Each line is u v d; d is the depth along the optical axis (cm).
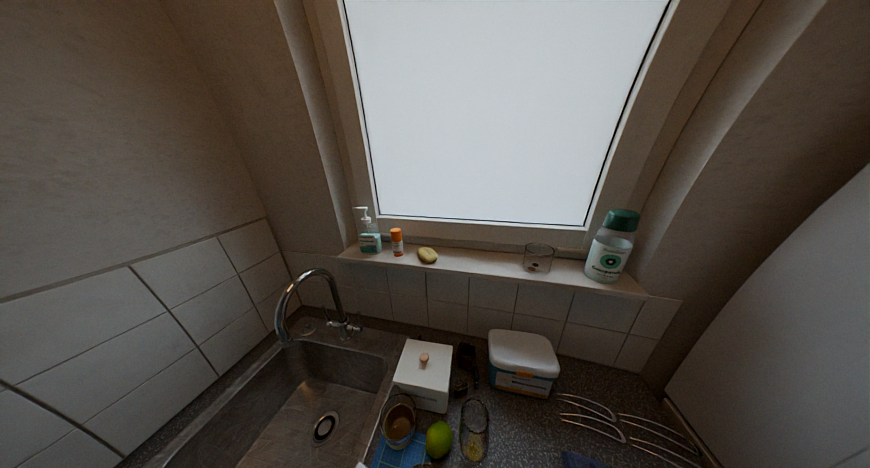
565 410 60.6
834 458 41.1
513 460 52.5
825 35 38.0
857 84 39.4
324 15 56.4
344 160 74.1
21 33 46.8
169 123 59.2
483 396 63.5
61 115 48.6
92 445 55.8
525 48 51.2
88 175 50.6
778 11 41.2
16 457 49.8
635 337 64.3
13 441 49.1
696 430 57.5
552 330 70.7
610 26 47.3
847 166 42.9
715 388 53.3
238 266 73.8
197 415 65.3
